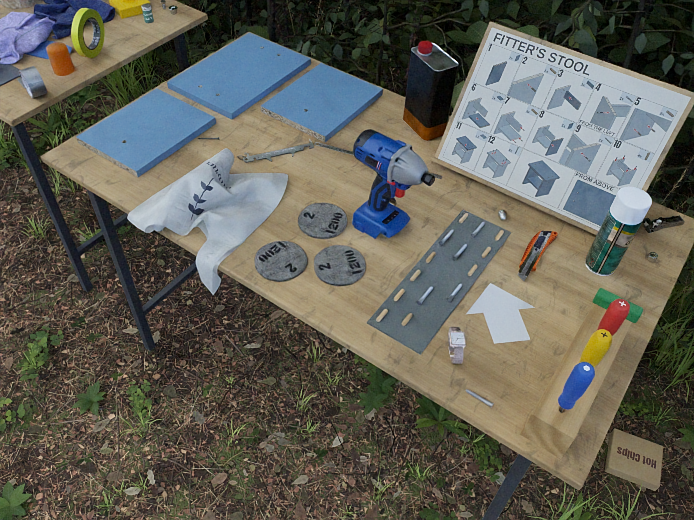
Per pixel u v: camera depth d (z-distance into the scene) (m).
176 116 1.517
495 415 1.039
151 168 1.415
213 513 1.659
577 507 1.604
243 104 1.559
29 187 2.459
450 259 1.261
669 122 1.214
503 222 1.341
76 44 1.630
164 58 2.178
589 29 1.693
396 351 1.115
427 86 1.421
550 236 1.303
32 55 1.700
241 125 1.532
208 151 1.462
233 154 1.458
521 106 1.338
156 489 1.695
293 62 1.694
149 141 1.450
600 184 1.290
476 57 1.367
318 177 1.415
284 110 1.548
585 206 1.310
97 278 2.170
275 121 1.547
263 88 1.608
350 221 1.326
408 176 1.142
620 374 1.100
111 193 1.357
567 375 1.013
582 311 1.189
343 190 1.390
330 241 1.286
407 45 2.233
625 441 1.801
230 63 1.680
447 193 1.395
